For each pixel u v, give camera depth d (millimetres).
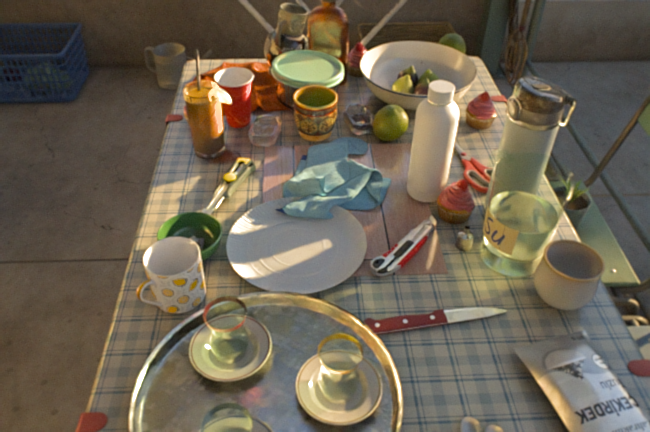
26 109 2727
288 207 1030
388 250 977
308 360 790
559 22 3000
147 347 828
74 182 2317
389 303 893
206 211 1029
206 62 1485
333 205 1028
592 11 2970
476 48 3007
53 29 2906
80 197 2248
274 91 1372
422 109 964
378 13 2929
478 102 1237
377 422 742
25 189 2281
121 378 790
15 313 1820
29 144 2512
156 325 858
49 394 1608
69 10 2848
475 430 736
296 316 869
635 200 2261
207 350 813
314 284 916
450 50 1391
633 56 3145
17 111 2713
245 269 936
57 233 2095
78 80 2930
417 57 1427
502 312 875
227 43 2995
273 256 962
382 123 1179
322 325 857
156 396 767
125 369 801
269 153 1184
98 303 1853
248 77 1229
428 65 1423
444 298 902
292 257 961
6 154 2455
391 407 758
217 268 945
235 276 932
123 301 892
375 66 1395
